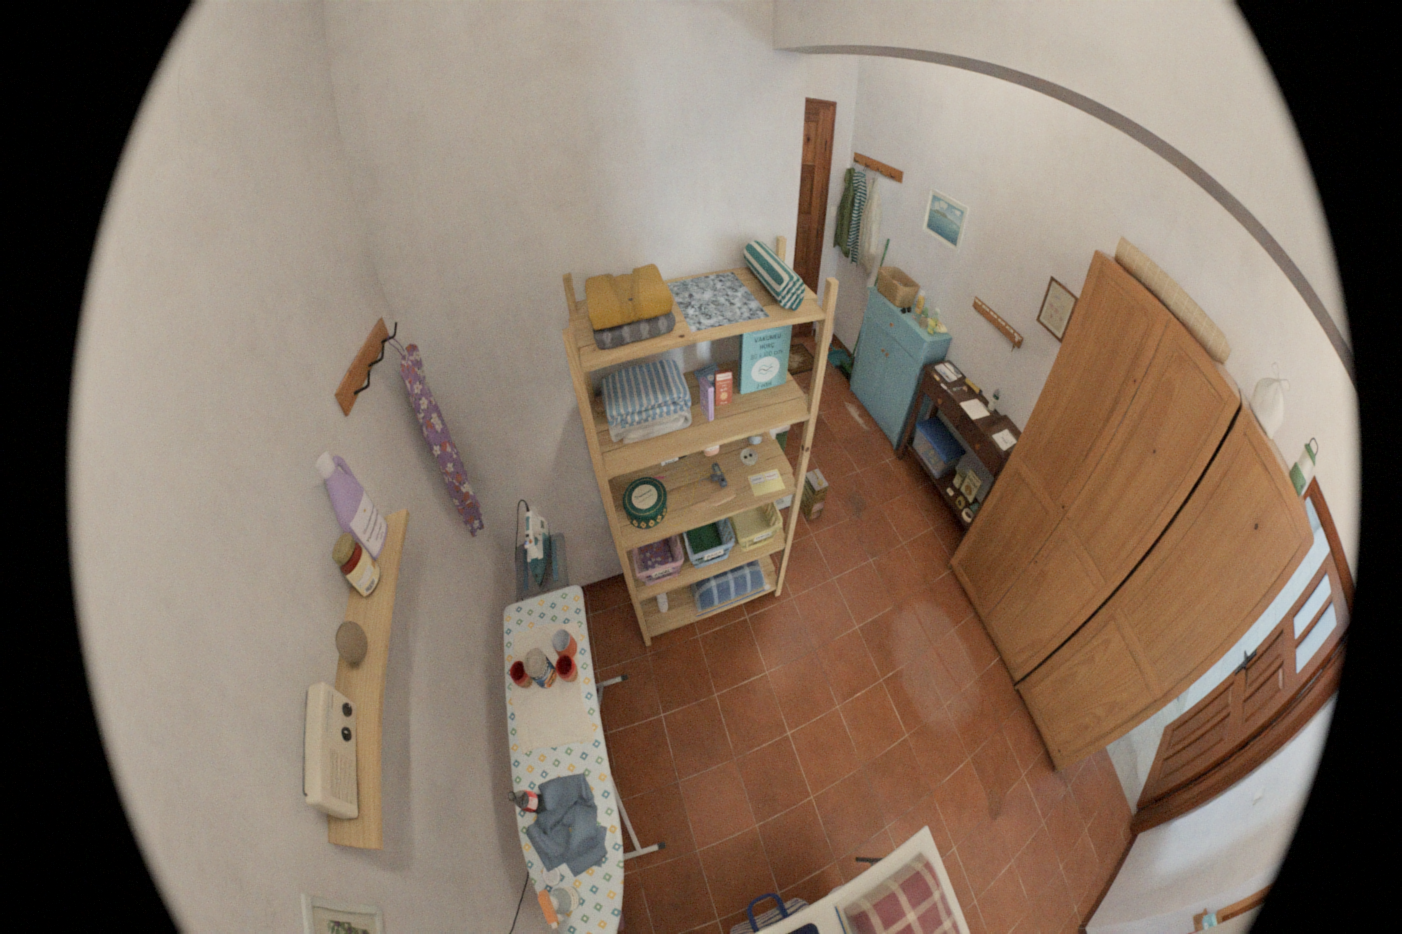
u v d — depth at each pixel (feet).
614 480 6.074
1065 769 4.947
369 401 2.928
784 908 4.000
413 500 3.645
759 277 4.330
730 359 5.817
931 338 8.348
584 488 6.306
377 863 1.462
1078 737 4.440
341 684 1.769
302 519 1.773
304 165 1.557
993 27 1.141
